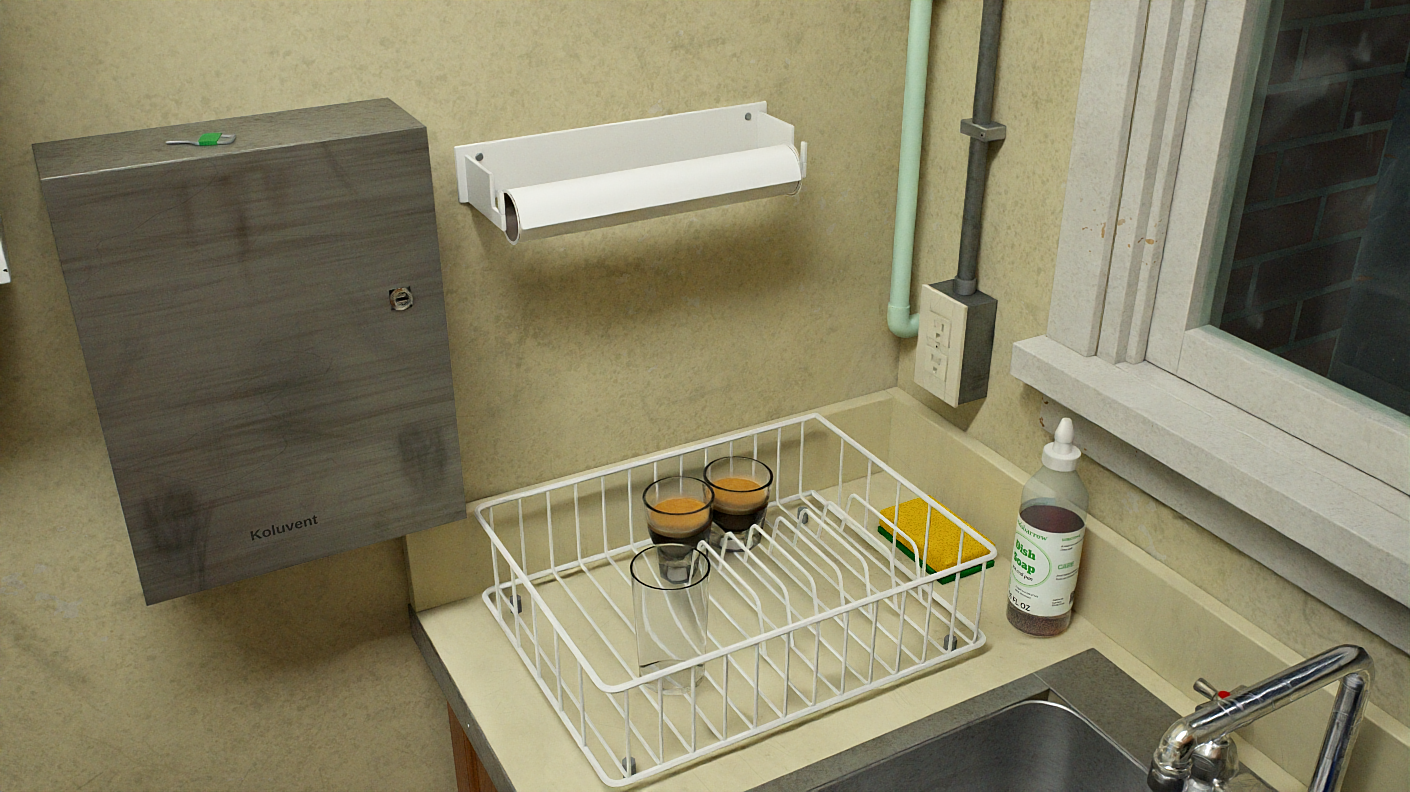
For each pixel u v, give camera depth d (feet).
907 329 4.616
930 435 4.663
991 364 4.368
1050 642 4.023
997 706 3.739
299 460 3.433
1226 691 3.384
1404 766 3.161
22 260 3.214
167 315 3.104
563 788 3.469
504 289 3.915
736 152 3.842
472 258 3.820
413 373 3.493
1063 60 3.749
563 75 3.722
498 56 3.603
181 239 3.046
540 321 4.023
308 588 4.010
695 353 4.371
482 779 4.175
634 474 4.369
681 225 4.131
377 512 3.617
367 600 4.135
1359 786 3.298
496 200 3.781
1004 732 3.772
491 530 3.893
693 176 3.719
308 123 3.260
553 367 4.116
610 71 3.789
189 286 3.101
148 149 3.061
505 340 3.990
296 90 3.372
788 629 3.465
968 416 4.548
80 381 3.407
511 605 4.099
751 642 3.415
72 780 3.881
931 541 4.356
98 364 3.071
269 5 3.253
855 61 4.198
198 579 3.431
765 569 3.953
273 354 3.276
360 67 3.429
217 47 3.234
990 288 4.281
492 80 3.624
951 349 4.302
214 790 4.147
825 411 4.710
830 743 3.623
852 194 4.419
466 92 3.601
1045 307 4.062
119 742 3.907
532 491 4.096
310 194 3.153
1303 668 2.825
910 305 4.709
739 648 3.399
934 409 4.722
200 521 3.366
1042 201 3.964
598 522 4.379
